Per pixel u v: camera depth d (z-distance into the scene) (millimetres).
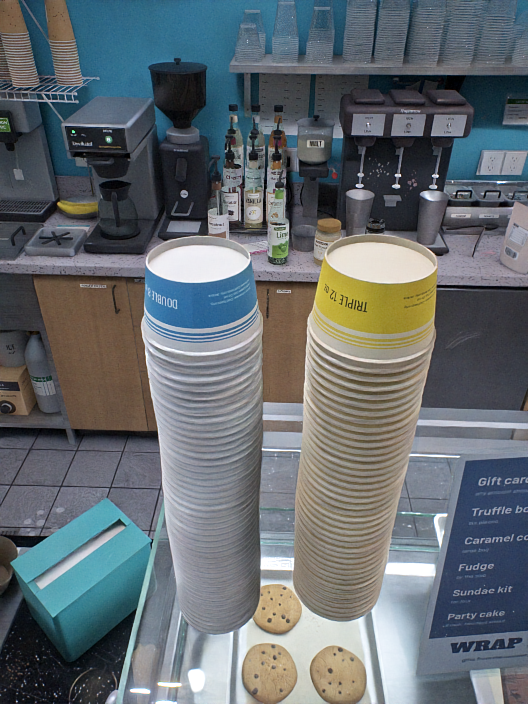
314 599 625
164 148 2077
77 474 2403
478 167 2386
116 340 2200
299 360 2224
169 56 2192
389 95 1971
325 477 515
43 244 2054
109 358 2252
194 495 490
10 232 2188
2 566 1116
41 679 962
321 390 464
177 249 435
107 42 2174
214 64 2202
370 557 569
